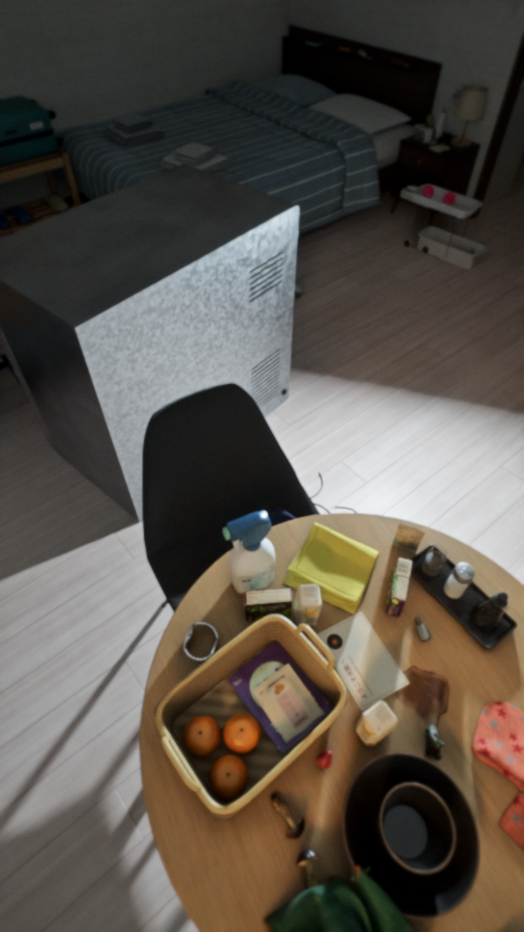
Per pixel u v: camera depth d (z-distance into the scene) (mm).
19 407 2374
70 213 1684
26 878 1286
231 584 1017
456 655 927
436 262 3199
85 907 1250
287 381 2308
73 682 1589
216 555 1361
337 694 827
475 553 1061
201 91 3834
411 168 3336
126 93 3517
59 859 1310
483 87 3043
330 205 3256
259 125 3404
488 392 2433
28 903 1255
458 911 704
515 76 2946
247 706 860
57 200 3326
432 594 990
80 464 2037
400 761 774
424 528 1100
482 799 786
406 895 683
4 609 1742
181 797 789
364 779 761
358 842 719
